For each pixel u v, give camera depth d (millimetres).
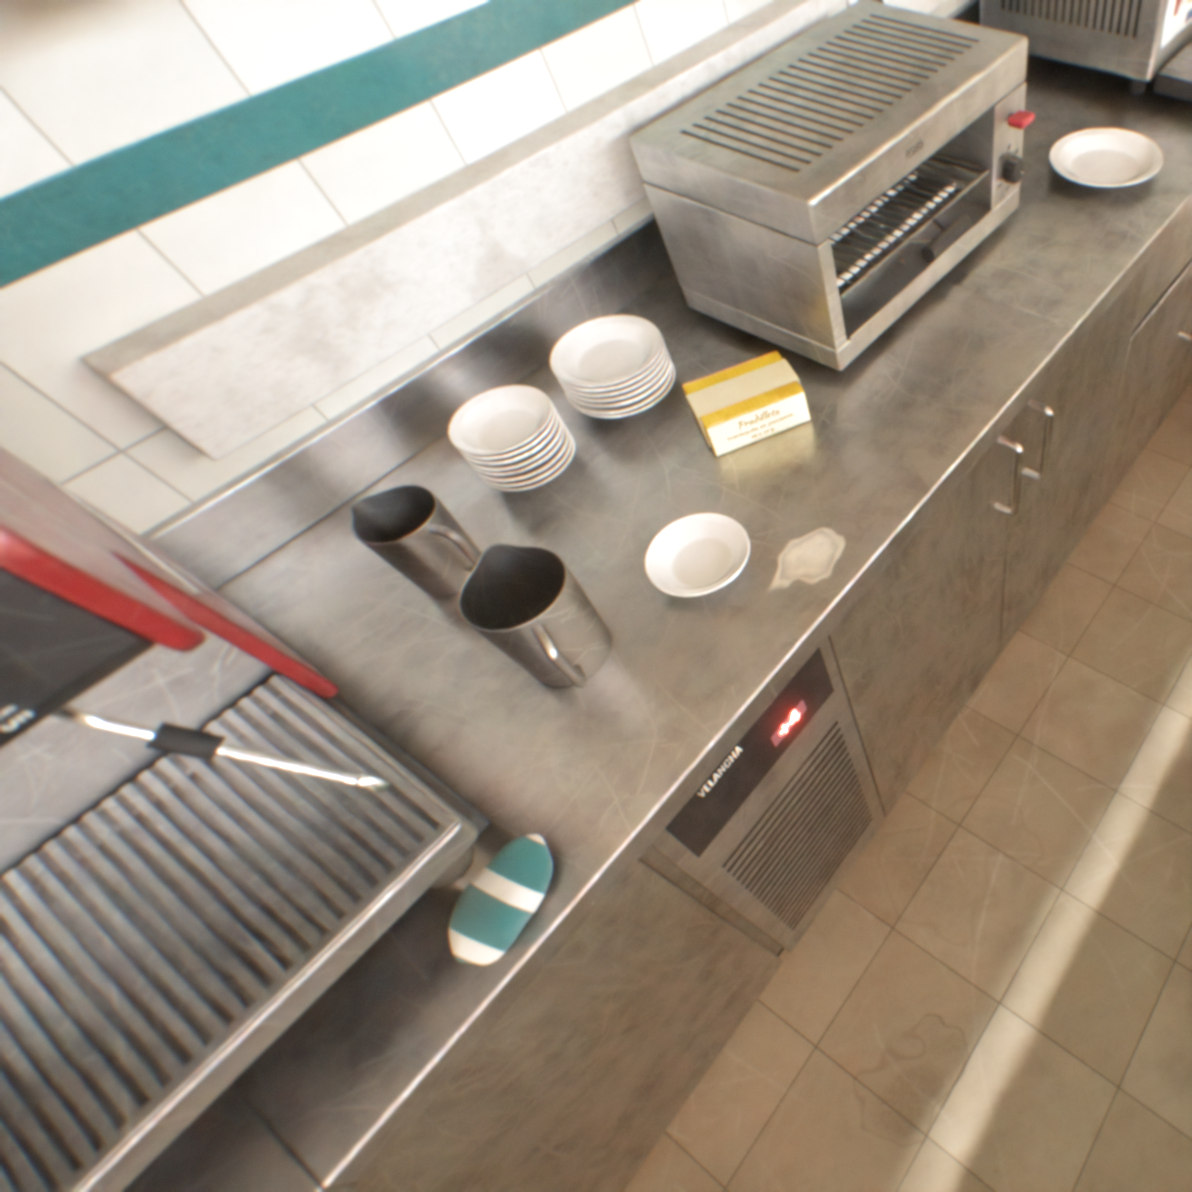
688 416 946
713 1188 1245
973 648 1433
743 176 804
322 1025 581
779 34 1049
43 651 348
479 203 822
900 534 843
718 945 1017
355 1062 567
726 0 1018
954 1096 1303
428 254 803
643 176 890
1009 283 1079
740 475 887
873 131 848
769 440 918
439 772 692
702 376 988
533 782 684
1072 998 1381
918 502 855
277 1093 559
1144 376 1606
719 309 1002
